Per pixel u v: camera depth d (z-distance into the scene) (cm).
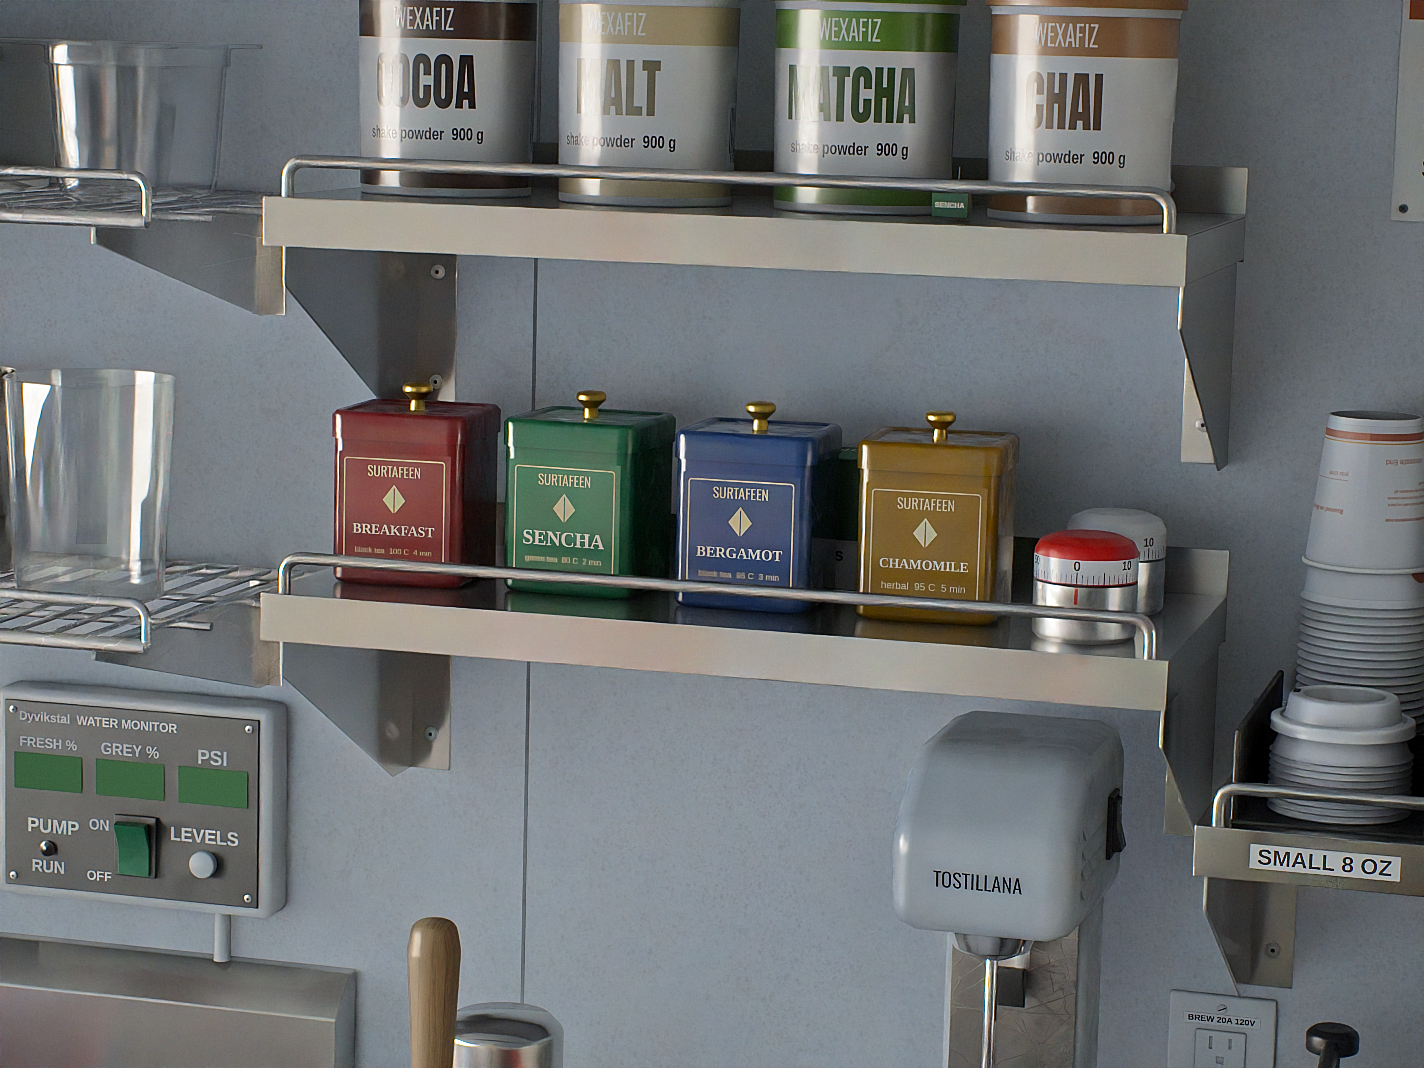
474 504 219.4
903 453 208.3
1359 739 199.6
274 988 243.2
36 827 245.4
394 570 212.9
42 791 244.9
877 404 228.2
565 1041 240.4
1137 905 227.7
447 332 235.7
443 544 216.9
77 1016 246.2
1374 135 217.0
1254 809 203.9
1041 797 205.7
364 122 217.4
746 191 228.4
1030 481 226.0
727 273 229.8
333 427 218.0
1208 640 215.9
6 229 244.1
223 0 237.3
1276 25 217.8
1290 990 225.6
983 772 207.7
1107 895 228.2
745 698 233.4
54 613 223.8
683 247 204.3
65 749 243.9
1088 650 202.2
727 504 211.5
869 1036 234.1
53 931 250.4
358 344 226.2
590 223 205.7
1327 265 218.8
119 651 212.0
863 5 205.6
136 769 242.5
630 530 214.7
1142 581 213.9
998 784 206.9
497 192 216.2
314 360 238.9
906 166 207.6
